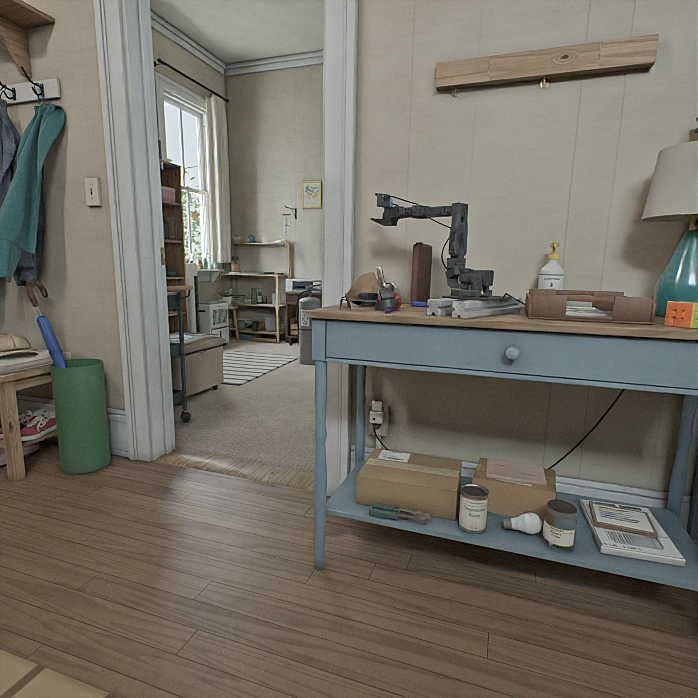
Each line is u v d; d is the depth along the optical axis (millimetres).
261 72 5252
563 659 1102
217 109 5047
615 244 1393
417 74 1498
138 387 2093
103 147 1958
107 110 1881
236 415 2820
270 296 5694
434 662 1087
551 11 1349
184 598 1279
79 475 2001
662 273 1238
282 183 5393
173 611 1231
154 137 2003
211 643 1130
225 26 4486
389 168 1577
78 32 1902
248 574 1381
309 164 5245
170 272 4418
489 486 1367
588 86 1350
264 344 5324
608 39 1315
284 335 5705
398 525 1306
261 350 4952
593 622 1219
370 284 1515
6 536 1554
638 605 1284
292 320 5229
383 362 1220
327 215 1659
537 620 1222
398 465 1467
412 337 1180
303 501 1810
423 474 1408
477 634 1171
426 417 1682
